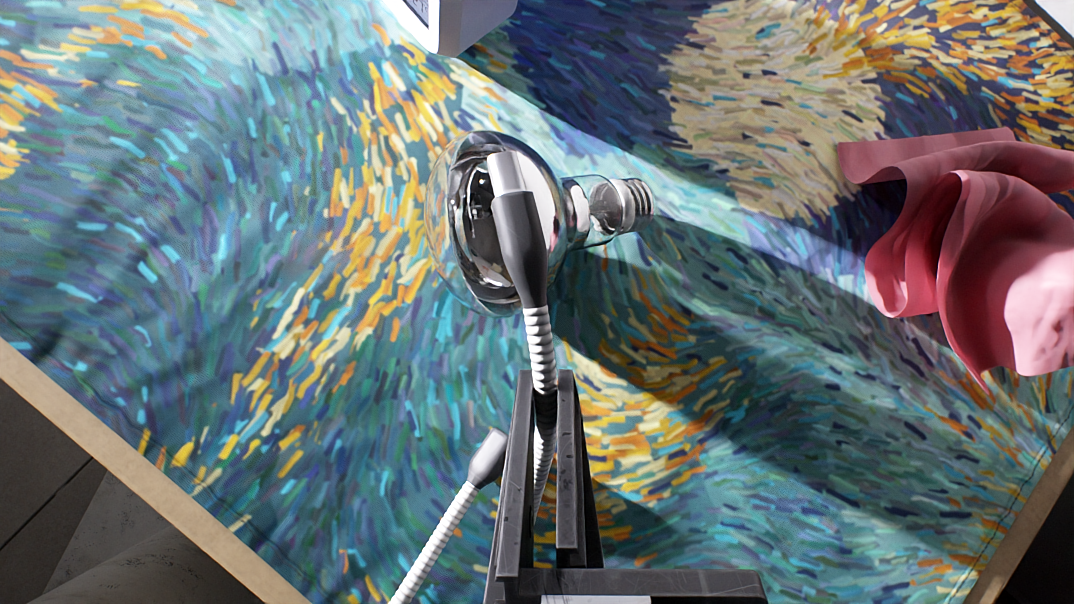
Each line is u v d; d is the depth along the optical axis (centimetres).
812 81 35.6
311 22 31.4
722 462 31.9
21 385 27.4
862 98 36.0
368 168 30.9
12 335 27.5
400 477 29.4
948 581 33.1
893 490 33.2
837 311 34.0
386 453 29.4
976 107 37.1
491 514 29.8
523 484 15.8
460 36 28.8
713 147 34.1
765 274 33.6
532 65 33.0
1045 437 35.1
